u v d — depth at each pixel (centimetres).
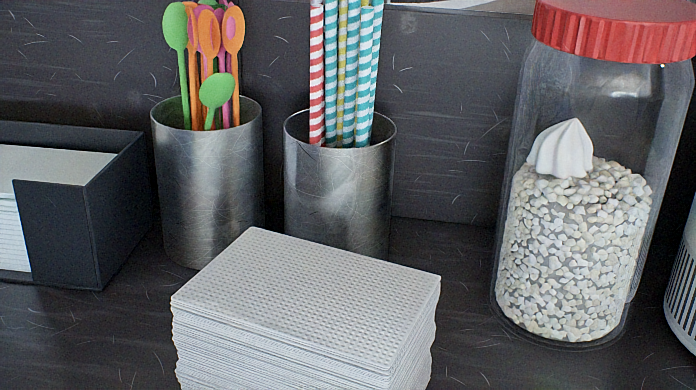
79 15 57.7
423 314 37.0
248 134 49.3
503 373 44.0
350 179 46.7
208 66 48.4
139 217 55.1
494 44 53.0
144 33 57.4
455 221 60.5
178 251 52.5
